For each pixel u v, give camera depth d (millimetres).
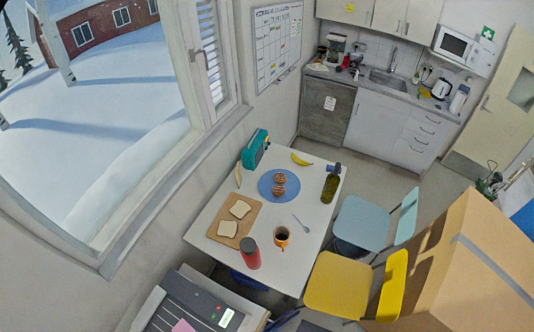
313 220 1073
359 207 1426
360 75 1838
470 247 719
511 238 700
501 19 871
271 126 1736
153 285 893
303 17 1489
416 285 865
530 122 1165
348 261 1179
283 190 1150
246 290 1469
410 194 1160
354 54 1759
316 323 1295
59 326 361
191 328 630
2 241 209
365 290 1053
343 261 1180
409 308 743
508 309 464
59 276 390
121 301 682
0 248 201
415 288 850
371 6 1373
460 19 1167
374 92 1765
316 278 1121
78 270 466
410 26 1331
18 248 257
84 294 489
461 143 1949
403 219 1098
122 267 672
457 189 2044
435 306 582
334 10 1553
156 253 871
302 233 1027
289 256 950
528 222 877
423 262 998
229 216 1072
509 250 658
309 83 1981
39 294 307
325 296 1049
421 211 1880
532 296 444
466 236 761
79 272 470
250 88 1197
